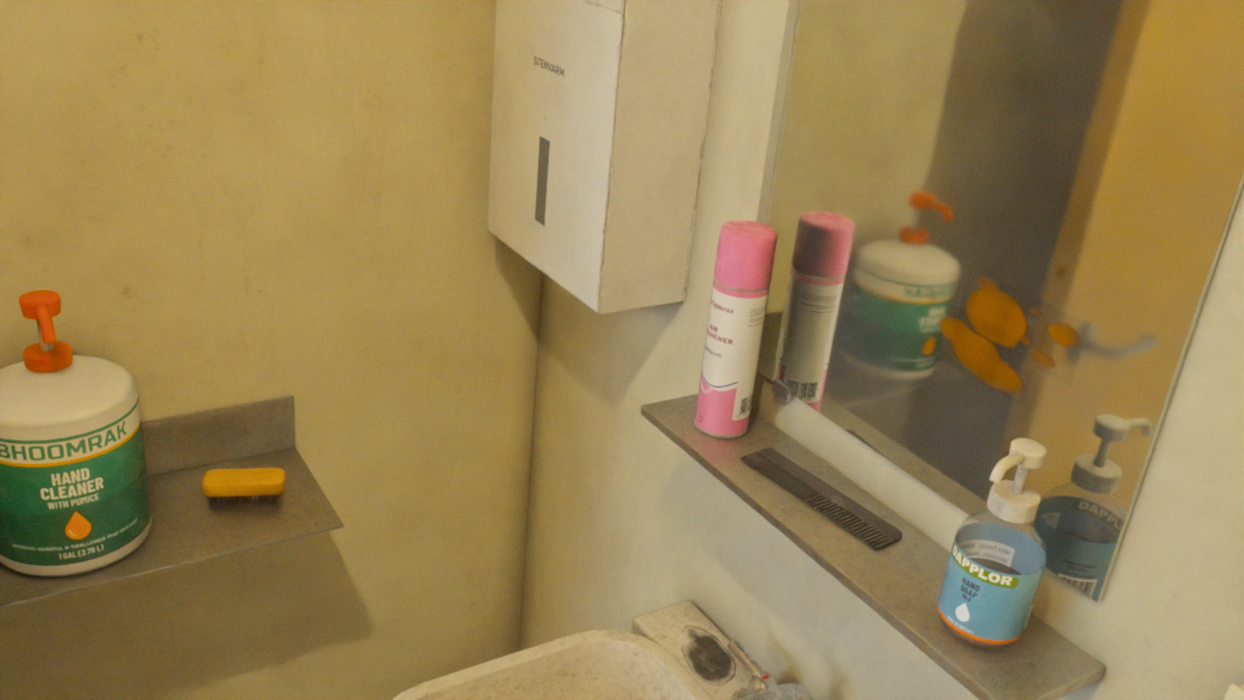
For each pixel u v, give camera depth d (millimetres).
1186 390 748
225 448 1401
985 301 876
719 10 1117
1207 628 762
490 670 1194
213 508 1313
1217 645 758
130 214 1226
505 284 1526
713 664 1234
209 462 1397
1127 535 805
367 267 1405
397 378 1497
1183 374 748
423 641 1719
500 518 1698
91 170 1187
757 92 1088
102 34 1138
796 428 1117
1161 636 794
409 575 1650
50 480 1118
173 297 1290
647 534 1411
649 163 1149
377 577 1619
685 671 1220
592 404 1485
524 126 1271
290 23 1232
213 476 1314
